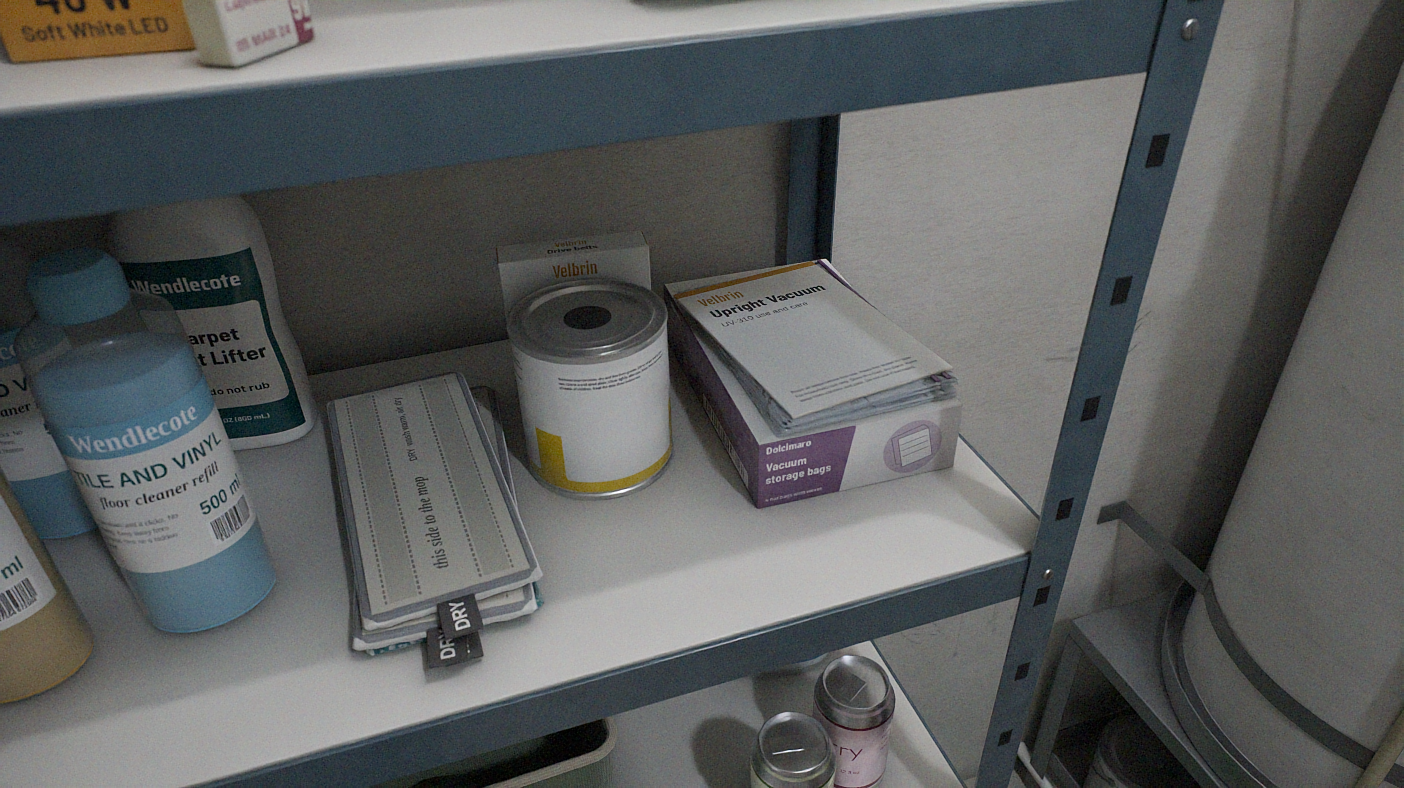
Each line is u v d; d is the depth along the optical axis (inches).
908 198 36.72
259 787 19.44
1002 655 56.41
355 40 14.21
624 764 33.44
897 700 35.41
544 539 24.68
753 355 26.79
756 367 26.27
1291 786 42.68
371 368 31.79
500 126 13.84
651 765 33.38
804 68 14.88
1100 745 58.03
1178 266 43.55
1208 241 43.31
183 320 25.51
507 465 26.27
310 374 32.64
